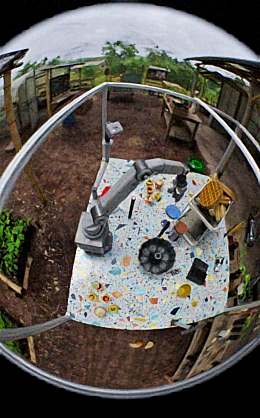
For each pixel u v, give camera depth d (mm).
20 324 749
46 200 1994
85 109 3914
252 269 1457
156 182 1241
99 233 773
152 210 1165
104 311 655
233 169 2957
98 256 904
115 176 1337
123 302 758
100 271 872
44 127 343
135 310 726
